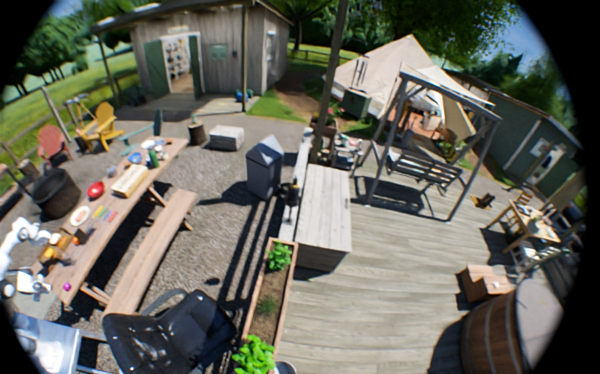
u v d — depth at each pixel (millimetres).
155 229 1773
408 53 4889
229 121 4400
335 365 1418
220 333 1145
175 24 4186
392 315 1765
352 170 3235
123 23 3054
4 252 477
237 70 5243
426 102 6516
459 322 1623
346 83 5803
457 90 3469
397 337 1588
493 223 2708
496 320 1123
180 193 2146
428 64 4068
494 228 2779
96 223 1365
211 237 2289
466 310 1717
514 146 4415
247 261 2132
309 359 1460
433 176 2631
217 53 4859
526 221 1967
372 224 2648
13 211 1844
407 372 1310
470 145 2367
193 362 981
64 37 13570
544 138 3466
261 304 832
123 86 7197
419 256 2308
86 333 801
